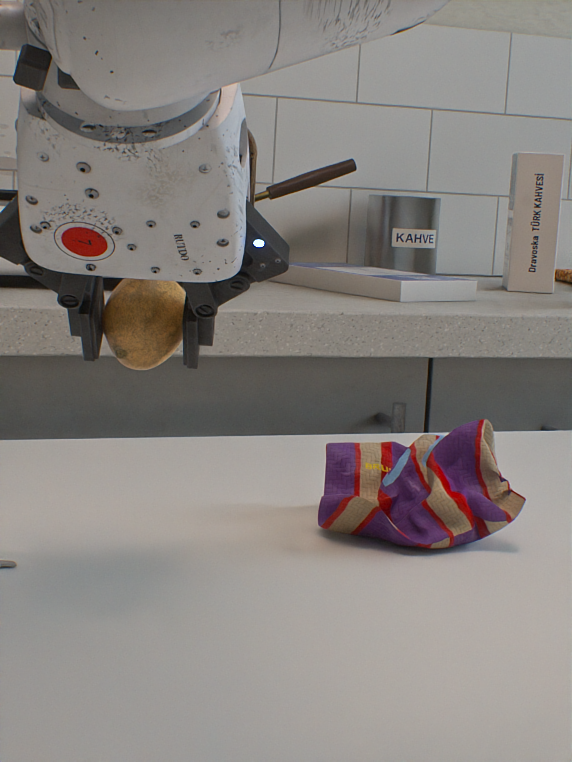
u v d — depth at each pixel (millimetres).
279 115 1515
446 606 650
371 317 1111
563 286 1542
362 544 754
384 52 1546
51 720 491
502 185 1629
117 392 1087
